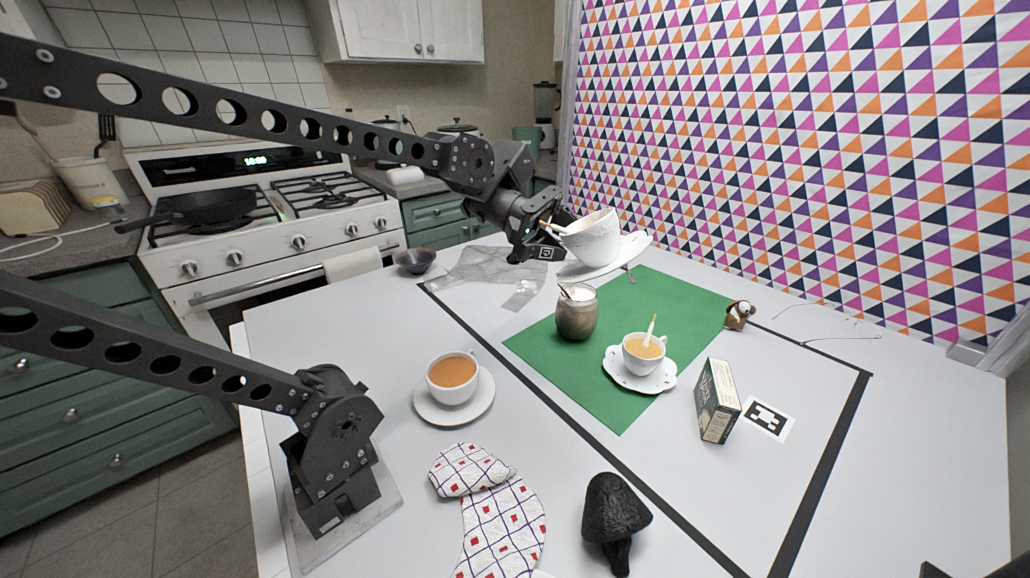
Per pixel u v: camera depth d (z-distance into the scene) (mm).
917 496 474
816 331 788
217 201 1204
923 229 703
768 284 960
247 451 543
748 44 825
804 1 729
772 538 432
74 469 1064
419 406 591
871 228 762
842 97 732
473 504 462
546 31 2110
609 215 427
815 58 744
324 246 1237
